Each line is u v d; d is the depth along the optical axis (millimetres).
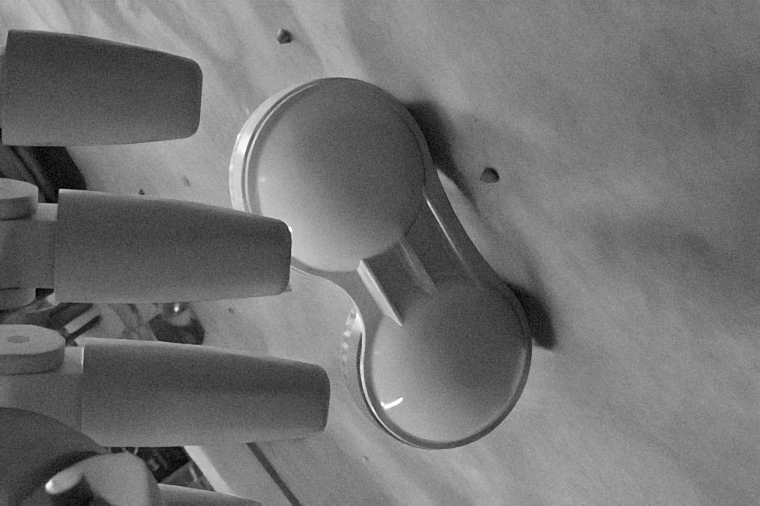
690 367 171
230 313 458
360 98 191
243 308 438
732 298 150
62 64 146
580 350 201
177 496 170
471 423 202
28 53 145
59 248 153
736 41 118
